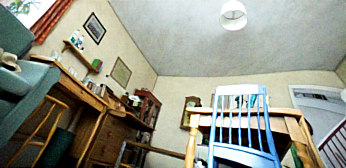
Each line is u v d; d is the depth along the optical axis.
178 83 4.262
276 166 0.819
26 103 0.981
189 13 2.970
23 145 1.236
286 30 2.709
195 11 2.913
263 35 2.904
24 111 0.970
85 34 2.624
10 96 0.956
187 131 3.177
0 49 0.977
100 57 2.853
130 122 2.534
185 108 3.508
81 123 2.076
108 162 1.969
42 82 1.085
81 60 2.423
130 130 2.486
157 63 4.243
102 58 2.894
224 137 1.559
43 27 1.835
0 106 0.900
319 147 3.151
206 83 4.013
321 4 2.223
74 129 2.030
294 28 2.638
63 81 1.569
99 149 1.869
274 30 2.774
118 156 2.055
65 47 2.188
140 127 2.659
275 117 1.107
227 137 1.537
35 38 1.712
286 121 1.051
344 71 2.842
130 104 3.069
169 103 3.868
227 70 3.818
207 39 3.278
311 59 3.020
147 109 3.580
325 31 2.509
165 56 3.955
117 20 3.437
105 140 1.977
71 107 2.087
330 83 2.949
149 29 3.469
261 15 2.648
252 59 3.389
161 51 3.861
